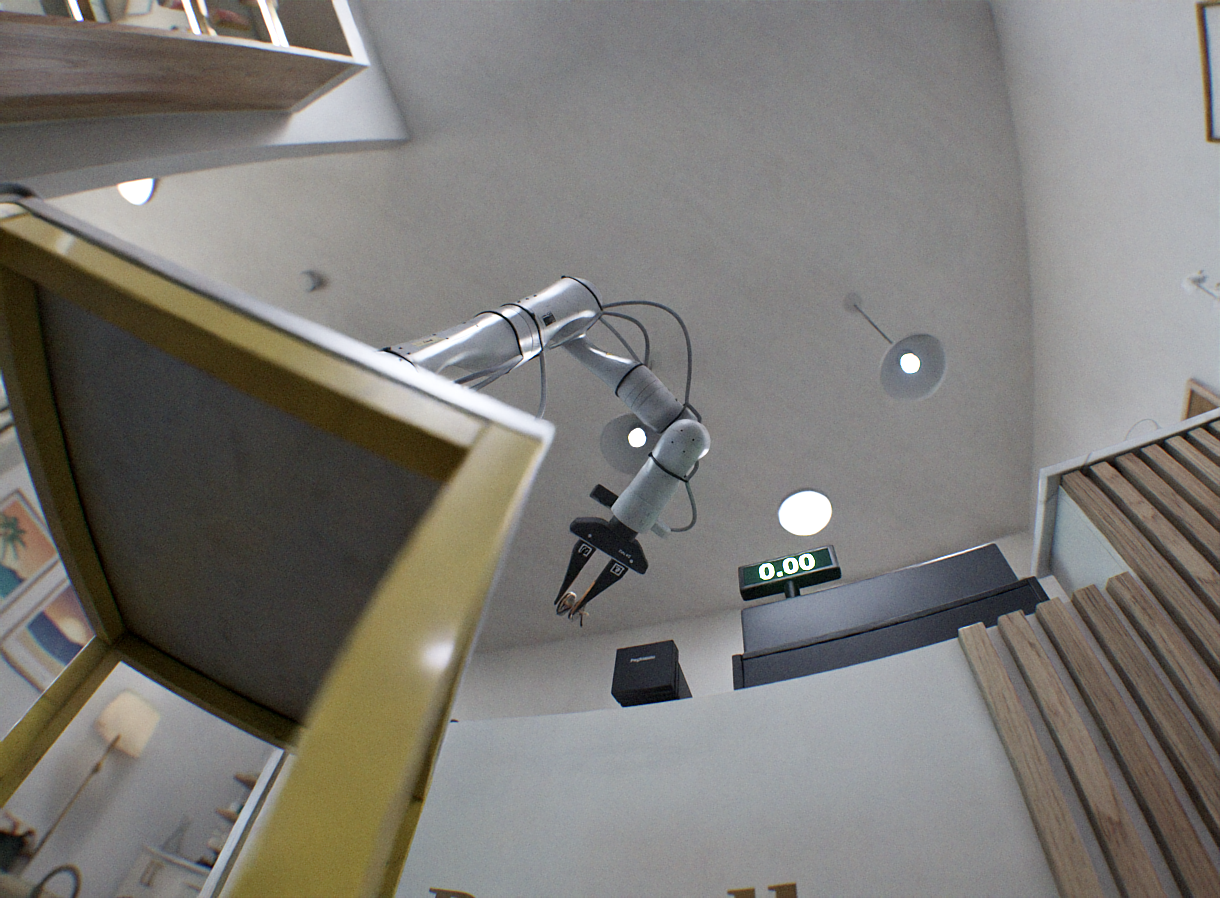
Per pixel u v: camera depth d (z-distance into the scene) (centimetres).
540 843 44.0
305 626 33.3
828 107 190.2
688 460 85.4
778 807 41.6
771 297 231.1
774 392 253.9
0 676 155.3
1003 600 58.4
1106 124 132.2
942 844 33.8
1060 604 46.5
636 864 40.2
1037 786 33.3
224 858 44.0
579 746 53.4
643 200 211.5
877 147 197.1
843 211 211.2
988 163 196.4
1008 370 244.1
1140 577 45.9
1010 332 234.2
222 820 254.7
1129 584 44.5
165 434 25.3
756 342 241.7
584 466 276.7
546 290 83.7
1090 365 190.5
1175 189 113.5
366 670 12.3
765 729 49.2
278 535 28.8
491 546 18.2
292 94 112.1
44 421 23.4
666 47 180.4
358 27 162.8
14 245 16.3
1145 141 118.1
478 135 197.0
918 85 182.9
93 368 23.0
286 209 208.6
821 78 184.5
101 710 206.7
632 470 185.9
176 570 31.6
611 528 89.5
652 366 245.9
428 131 195.2
